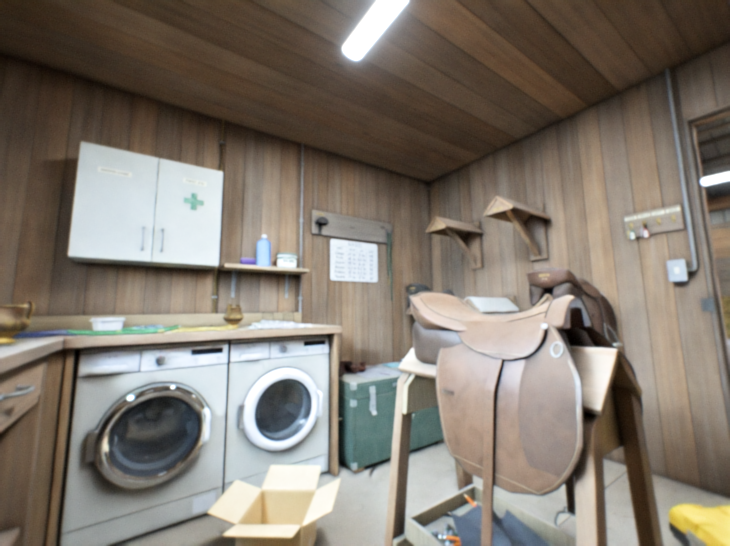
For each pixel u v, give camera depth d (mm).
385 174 3306
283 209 2629
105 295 1924
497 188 2924
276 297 2513
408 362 1116
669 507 1602
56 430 1300
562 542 915
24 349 896
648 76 2035
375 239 3105
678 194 1911
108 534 1378
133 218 1857
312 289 2695
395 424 1071
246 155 2506
